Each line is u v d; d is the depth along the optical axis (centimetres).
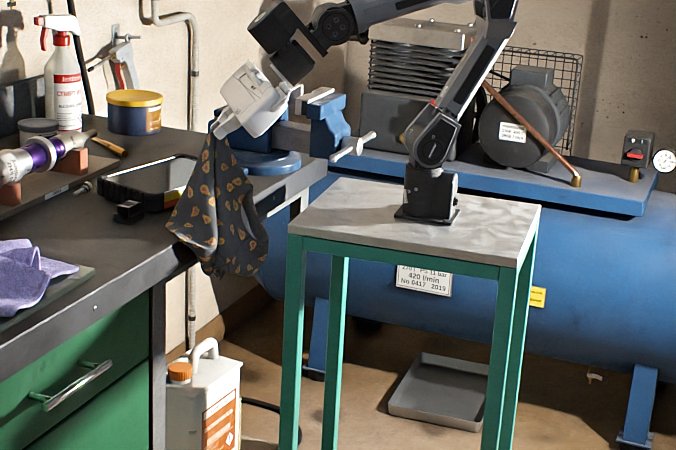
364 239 175.6
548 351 294.3
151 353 174.7
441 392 314.0
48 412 149.8
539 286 282.3
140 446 176.4
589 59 368.2
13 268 142.1
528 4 370.3
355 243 176.4
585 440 293.2
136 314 167.9
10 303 137.1
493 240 177.0
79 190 187.6
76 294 147.9
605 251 277.5
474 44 179.4
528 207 195.0
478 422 291.7
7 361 133.7
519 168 296.0
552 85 300.9
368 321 350.0
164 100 281.8
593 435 296.0
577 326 282.3
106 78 255.1
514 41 375.6
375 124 302.1
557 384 323.5
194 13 288.8
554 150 282.3
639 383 284.0
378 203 191.9
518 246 175.0
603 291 276.7
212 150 175.0
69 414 155.9
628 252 275.8
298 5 351.2
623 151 285.1
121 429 169.6
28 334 136.8
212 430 224.7
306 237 178.5
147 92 233.8
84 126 232.2
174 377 219.3
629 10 359.0
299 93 211.0
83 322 148.3
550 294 281.7
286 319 183.8
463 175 289.5
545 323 285.5
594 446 290.4
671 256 272.8
